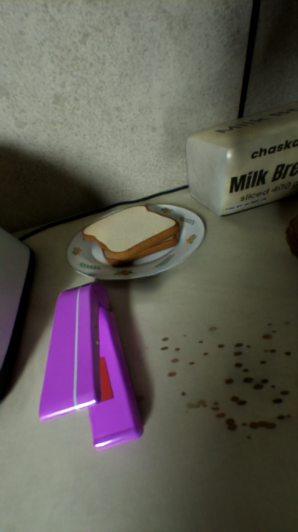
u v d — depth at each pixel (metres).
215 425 0.100
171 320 0.149
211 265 0.180
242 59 0.211
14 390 0.136
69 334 0.108
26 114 0.212
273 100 0.252
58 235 0.289
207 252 0.194
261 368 0.114
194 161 0.206
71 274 0.215
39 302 0.194
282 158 0.170
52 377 0.089
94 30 0.173
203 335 0.135
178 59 0.200
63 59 0.184
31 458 0.107
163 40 0.187
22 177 0.267
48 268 0.233
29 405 0.127
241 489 0.084
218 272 0.172
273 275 0.158
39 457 0.106
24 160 0.250
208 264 0.182
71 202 0.317
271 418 0.098
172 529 0.080
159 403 0.112
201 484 0.087
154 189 0.329
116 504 0.088
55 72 0.190
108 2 0.162
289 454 0.088
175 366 0.125
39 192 0.291
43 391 0.085
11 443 0.114
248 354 0.121
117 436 0.097
